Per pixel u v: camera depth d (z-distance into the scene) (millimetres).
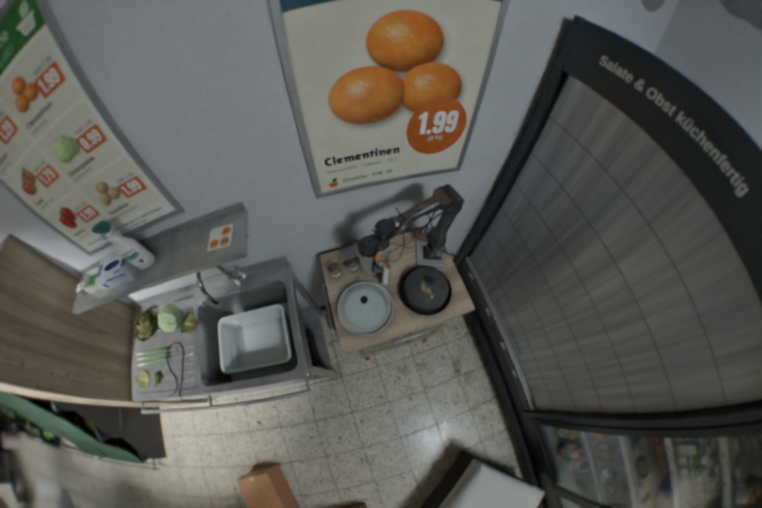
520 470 1297
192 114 454
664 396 388
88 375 564
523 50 525
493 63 567
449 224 940
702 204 262
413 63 531
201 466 1243
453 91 637
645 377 480
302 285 1453
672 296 392
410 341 1611
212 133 528
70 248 518
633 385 529
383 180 916
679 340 361
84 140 307
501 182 1088
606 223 611
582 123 573
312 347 1543
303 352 988
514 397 1390
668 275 403
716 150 176
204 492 1120
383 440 1493
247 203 803
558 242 869
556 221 853
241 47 371
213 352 1076
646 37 380
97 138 332
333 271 1129
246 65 414
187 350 956
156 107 384
